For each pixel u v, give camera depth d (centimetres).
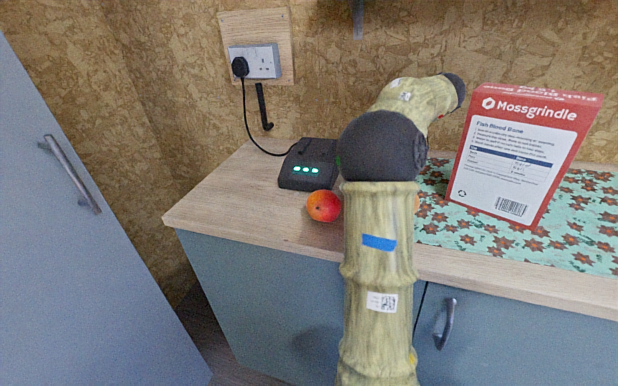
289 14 74.8
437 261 50.0
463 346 59.3
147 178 119.5
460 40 66.8
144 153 116.5
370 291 29.3
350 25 72.5
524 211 53.1
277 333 85.4
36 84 80.0
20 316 48.8
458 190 60.2
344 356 31.8
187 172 126.7
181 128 112.5
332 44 76.5
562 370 53.5
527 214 53.0
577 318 45.5
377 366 29.4
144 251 122.9
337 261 55.2
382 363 29.4
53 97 84.2
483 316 52.2
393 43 71.7
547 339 50.2
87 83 92.6
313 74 82.9
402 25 68.9
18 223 46.9
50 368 54.5
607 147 69.3
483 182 55.8
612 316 41.7
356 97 82.6
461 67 69.8
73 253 55.7
